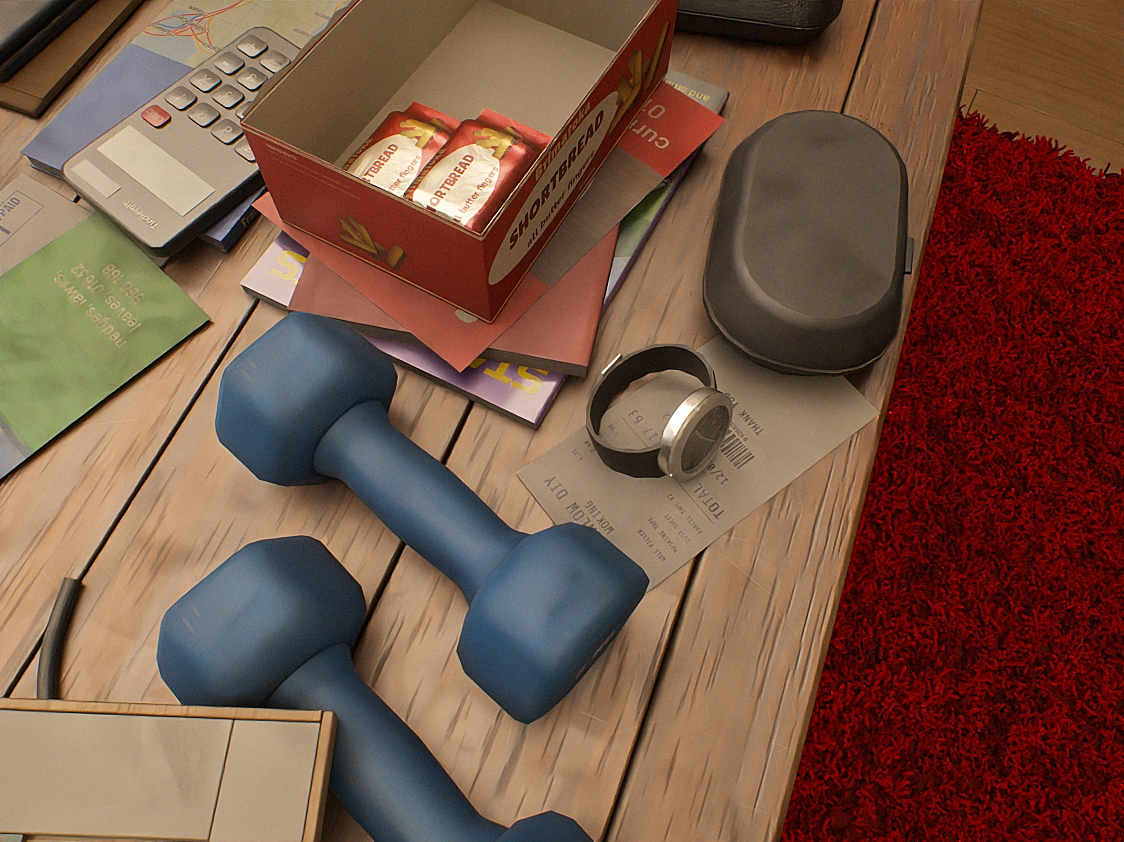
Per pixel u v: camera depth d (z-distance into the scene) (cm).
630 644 36.8
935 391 88.8
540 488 39.6
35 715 28.7
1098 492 84.4
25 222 45.5
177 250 43.3
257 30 49.1
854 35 53.2
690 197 47.3
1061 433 87.4
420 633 36.8
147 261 44.4
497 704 35.6
